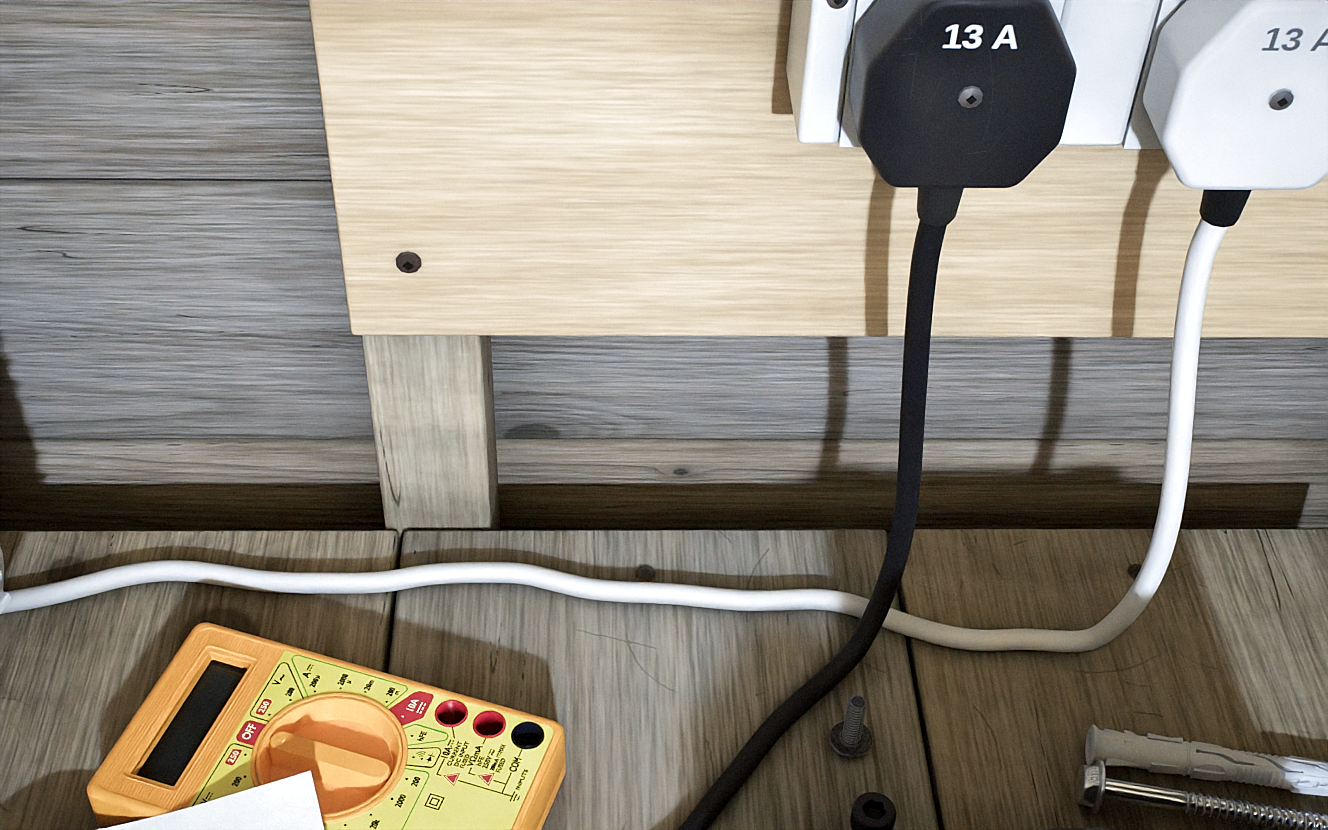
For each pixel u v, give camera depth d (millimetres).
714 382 614
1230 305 519
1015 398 624
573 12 442
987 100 394
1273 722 543
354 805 491
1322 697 551
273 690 513
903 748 532
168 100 525
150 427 623
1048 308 518
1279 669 559
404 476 580
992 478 654
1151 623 572
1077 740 536
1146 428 637
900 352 607
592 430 630
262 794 475
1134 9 405
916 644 563
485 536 593
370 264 499
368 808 482
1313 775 518
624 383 614
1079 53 413
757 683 549
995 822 513
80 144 535
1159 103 406
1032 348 607
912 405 480
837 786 521
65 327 588
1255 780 520
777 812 514
